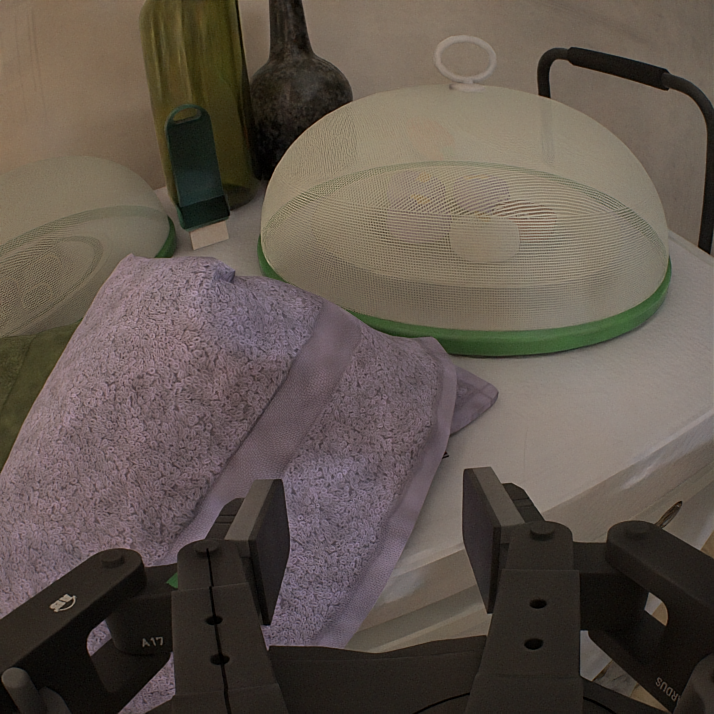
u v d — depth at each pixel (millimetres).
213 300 163
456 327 260
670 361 248
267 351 171
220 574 86
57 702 56
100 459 153
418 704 54
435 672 60
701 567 68
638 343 263
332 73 453
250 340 167
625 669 76
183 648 58
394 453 192
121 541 144
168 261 181
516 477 203
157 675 141
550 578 68
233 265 372
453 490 202
